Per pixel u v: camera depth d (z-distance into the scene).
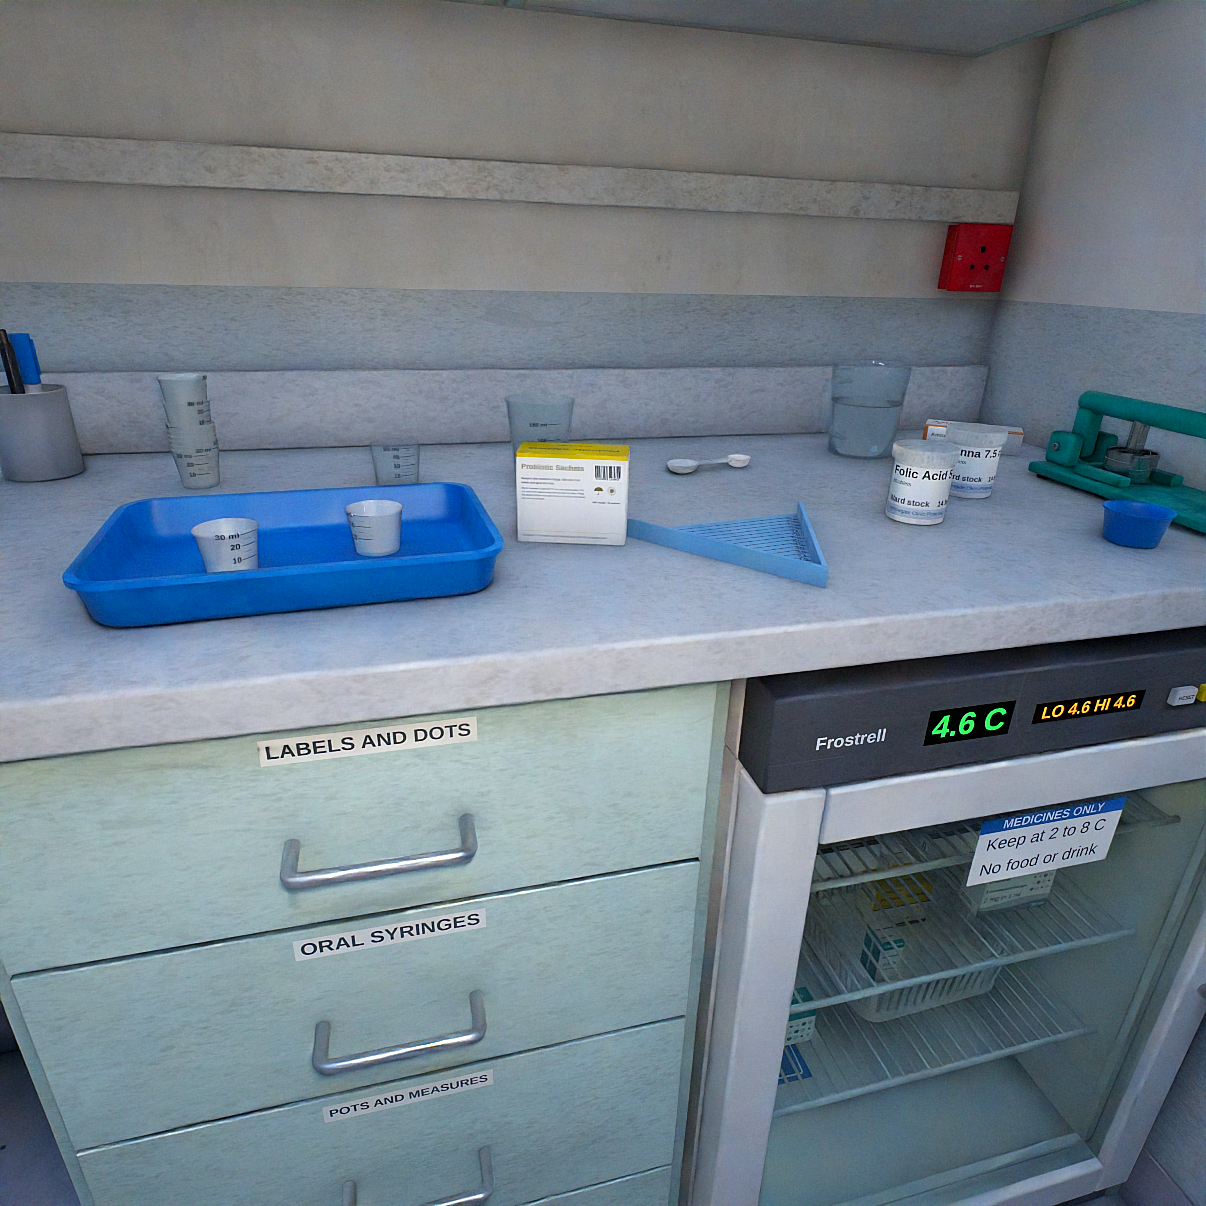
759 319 1.042
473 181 0.882
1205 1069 0.910
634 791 0.557
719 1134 0.719
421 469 0.864
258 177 0.828
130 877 0.481
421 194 0.873
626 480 0.626
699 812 0.581
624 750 0.540
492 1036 0.617
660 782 0.560
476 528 0.613
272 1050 0.564
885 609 0.542
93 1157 0.560
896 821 0.611
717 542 0.618
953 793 0.615
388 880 0.532
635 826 0.570
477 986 0.591
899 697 0.560
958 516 0.752
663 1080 0.694
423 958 0.567
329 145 0.843
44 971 0.495
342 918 0.540
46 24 0.748
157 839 0.476
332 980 0.553
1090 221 0.966
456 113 0.862
